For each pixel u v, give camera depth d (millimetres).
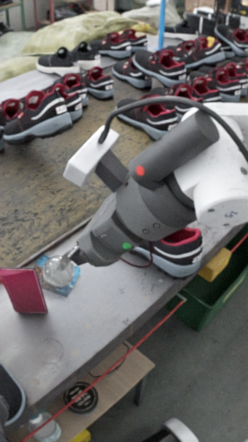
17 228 954
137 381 1041
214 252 952
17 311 748
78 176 393
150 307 794
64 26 2172
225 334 1541
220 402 1305
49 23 3606
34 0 3494
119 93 1569
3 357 684
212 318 1579
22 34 2829
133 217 408
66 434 901
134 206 401
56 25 2171
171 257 799
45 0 5368
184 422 1248
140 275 850
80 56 1765
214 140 311
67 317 763
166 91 1418
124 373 1056
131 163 369
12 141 1106
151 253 838
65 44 2101
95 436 1204
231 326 1570
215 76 1487
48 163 1169
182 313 1546
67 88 1416
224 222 356
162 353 1479
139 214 401
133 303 794
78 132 1313
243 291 1712
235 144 339
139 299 802
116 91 1585
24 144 1256
